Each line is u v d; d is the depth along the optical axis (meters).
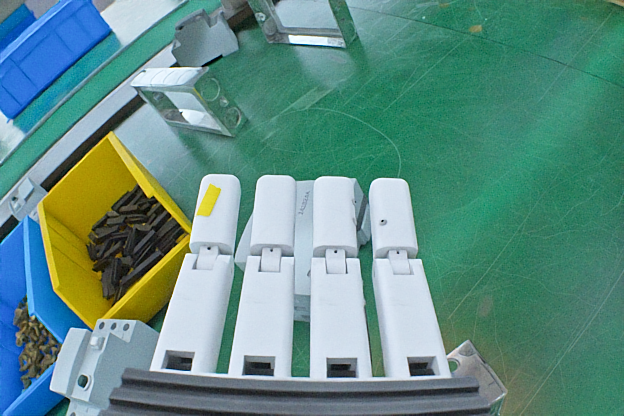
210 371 0.104
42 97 0.942
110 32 1.013
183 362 0.112
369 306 0.257
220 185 0.149
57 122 0.739
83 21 0.945
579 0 0.346
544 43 0.329
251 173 0.380
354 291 0.122
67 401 0.307
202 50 0.548
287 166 0.365
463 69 0.350
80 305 0.291
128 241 0.351
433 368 0.104
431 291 0.245
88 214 0.410
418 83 0.362
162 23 0.820
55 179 0.574
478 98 0.322
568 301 0.204
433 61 0.373
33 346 0.344
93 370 0.224
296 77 0.449
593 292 0.200
